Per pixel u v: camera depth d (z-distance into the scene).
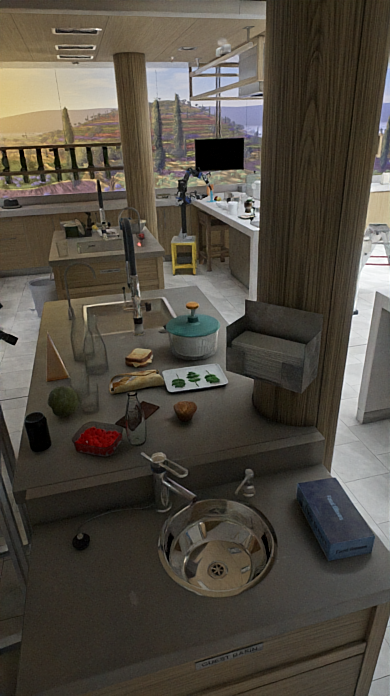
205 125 6.367
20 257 6.117
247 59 4.510
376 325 2.597
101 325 2.585
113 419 1.509
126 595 1.037
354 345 3.965
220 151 6.317
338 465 2.562
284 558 1.113
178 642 0.937
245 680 1.094
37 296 4.653
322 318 1.213
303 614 0.985
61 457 1.338
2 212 5.804
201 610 0.999
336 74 1.000
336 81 1.007
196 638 0.944
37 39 3.387
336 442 2.750
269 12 1.048
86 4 2.362
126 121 4.286
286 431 1.421
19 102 5.679
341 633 1.131
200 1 2.486
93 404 1.597
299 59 1.012
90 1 2.361
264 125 1.163
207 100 5.790
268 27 1.063
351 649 1.160
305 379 1.216
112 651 0.925
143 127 4.331
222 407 1.555
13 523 1.366
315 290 1.235
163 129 6.248
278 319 1.298
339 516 1.151
